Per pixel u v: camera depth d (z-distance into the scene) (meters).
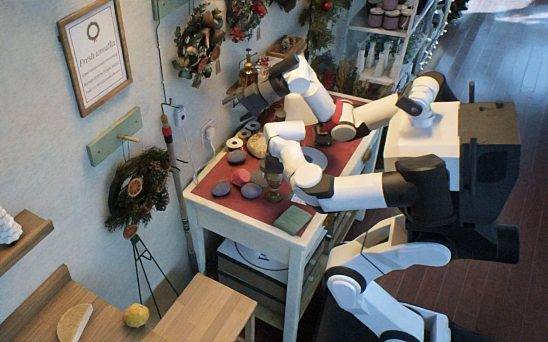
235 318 1.727
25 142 1.185
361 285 1.649
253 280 2.033
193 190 1.892
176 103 1.707
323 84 2.234
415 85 1.244
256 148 1.975
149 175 1.563
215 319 1.733
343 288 1.658
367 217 2.627
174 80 1.653
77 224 1.448
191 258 1.981
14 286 1.303
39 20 1.111
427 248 1.412
